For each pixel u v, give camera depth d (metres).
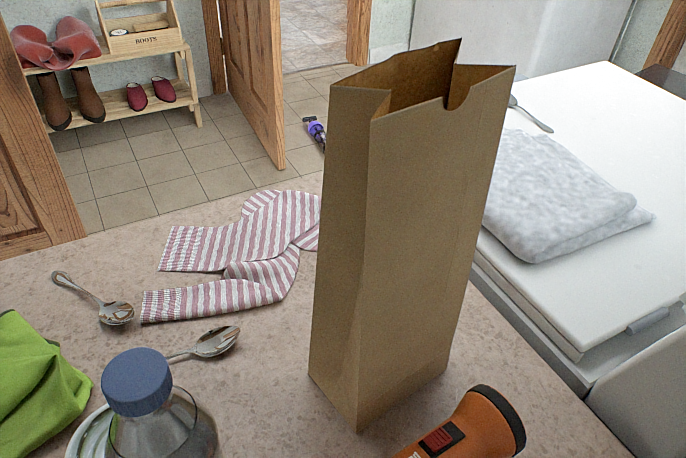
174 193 2.144
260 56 2.089
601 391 0.519
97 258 0.633
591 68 1.028
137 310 0.577
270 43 1.917
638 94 0.954
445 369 0.537
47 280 0.604
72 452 0.438
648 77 1.974
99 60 2.128
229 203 0.721
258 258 0.632
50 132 2.209
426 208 0.348
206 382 0.516
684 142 0.836
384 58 3.158
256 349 0.547
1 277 0.604
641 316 0.565
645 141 0.832
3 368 0.491
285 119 2.615
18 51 1.989
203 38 2.573
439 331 0.475
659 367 0.450
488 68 0.334
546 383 0.532
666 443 0.466
